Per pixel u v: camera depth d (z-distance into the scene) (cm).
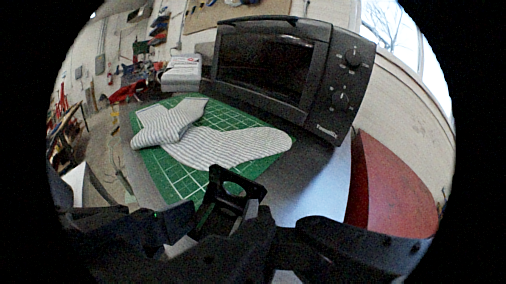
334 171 19.8
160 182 12.9
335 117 21.8
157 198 11.5
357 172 28.3
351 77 16.6
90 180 26.2
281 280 7.0
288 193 15.3
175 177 14.0
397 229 9.0
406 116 29.2
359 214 16.2
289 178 17.4
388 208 13.4
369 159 26.1
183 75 35.1
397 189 17.5
